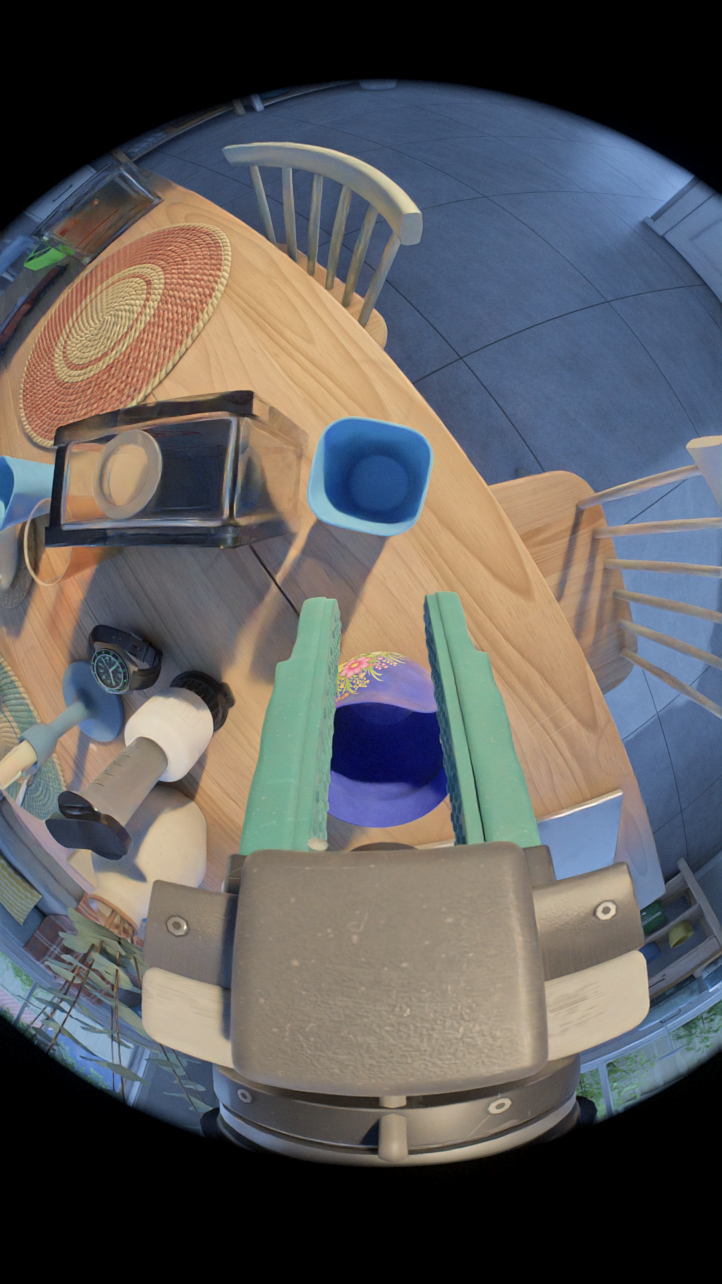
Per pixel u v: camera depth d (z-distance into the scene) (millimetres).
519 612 350
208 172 636
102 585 356
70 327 273
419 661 363
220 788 405
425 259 858
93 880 483
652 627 1106
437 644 125
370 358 302
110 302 269
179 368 304
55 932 1109
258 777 88
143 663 374
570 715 371
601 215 688
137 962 200
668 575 1065
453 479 326
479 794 82
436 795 265
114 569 352
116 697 377
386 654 312
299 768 90
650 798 1262
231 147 148
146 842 302
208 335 295
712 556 1039
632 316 853
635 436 971
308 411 315
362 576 347
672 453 971
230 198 737
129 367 296
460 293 891
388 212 234
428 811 261
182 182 643
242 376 307
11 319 219
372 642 360
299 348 300
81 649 375
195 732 307
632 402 944
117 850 175
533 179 656
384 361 302
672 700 1164
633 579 1075
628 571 1070
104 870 263
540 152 541
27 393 293
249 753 392
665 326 842
